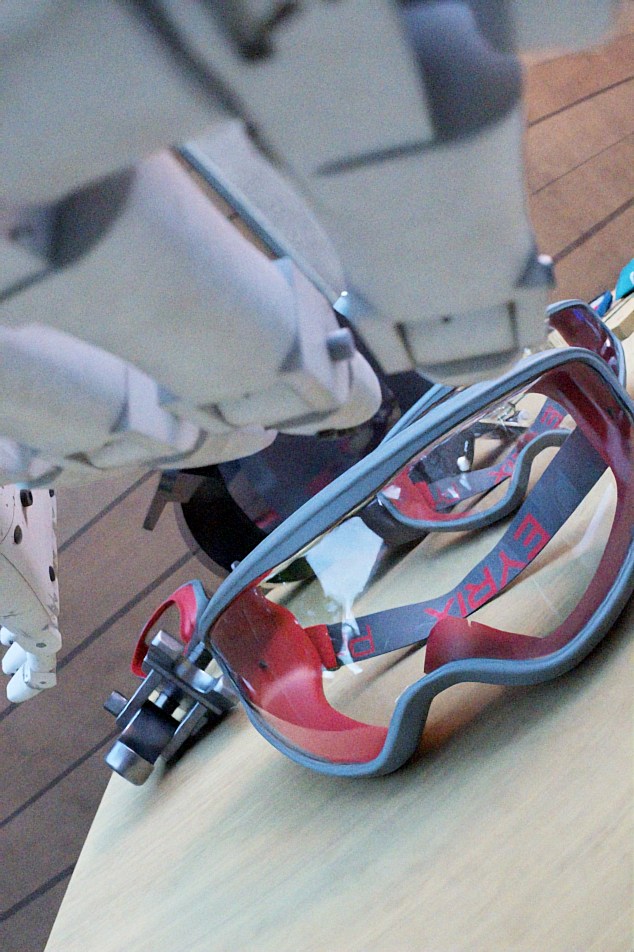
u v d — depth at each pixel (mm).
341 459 395
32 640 208
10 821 699
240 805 220
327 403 60
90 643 744
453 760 150
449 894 104
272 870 158
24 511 191
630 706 115
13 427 54
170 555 771
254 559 166
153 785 329
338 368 63
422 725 152
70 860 709
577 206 930
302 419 72
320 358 57
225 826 210
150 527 522
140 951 154
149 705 351
